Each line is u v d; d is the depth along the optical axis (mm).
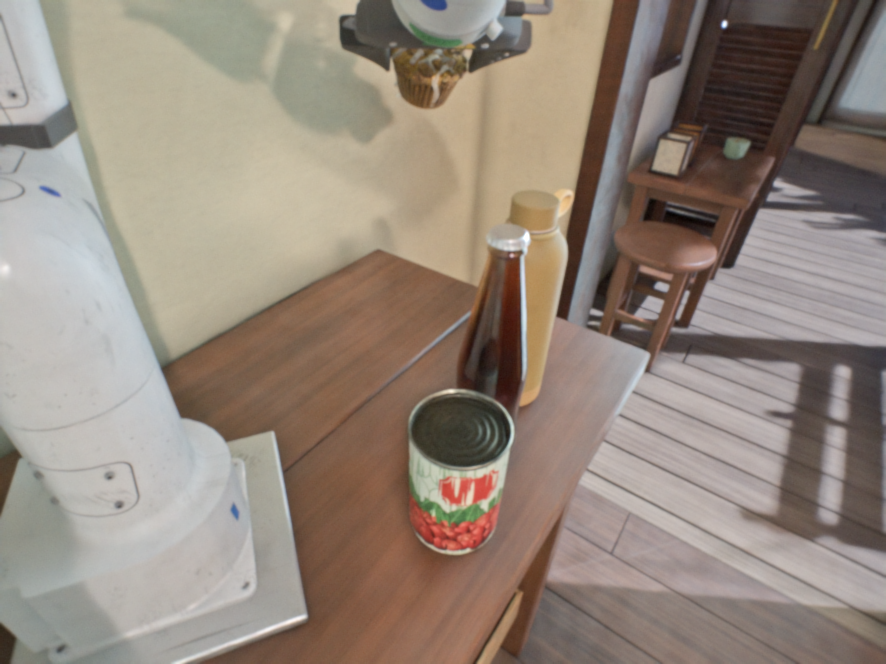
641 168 1888
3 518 322
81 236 236
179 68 486
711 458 1505
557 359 599
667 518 1339
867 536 1313
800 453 1530
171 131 502
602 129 841
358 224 785
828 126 4691
